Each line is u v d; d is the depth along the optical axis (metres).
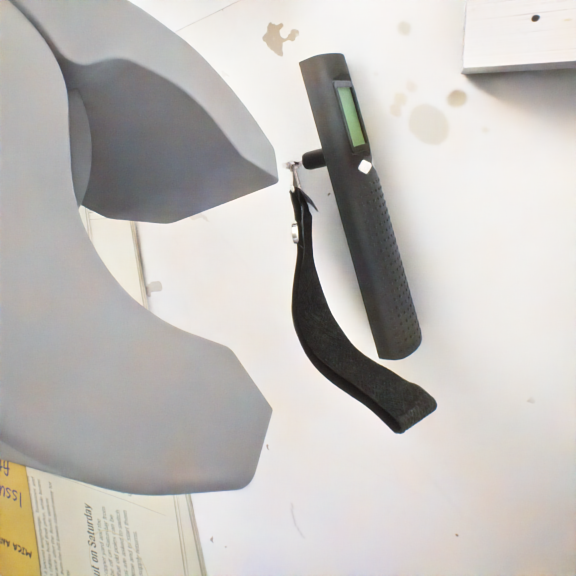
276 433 0.266
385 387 0.161
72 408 0.057
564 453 0.196
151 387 0.068
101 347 0.063
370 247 0.194
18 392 0.053
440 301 0.213
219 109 0.110
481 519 0.215
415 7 0.204
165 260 0.294
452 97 0.200
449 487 0.220
